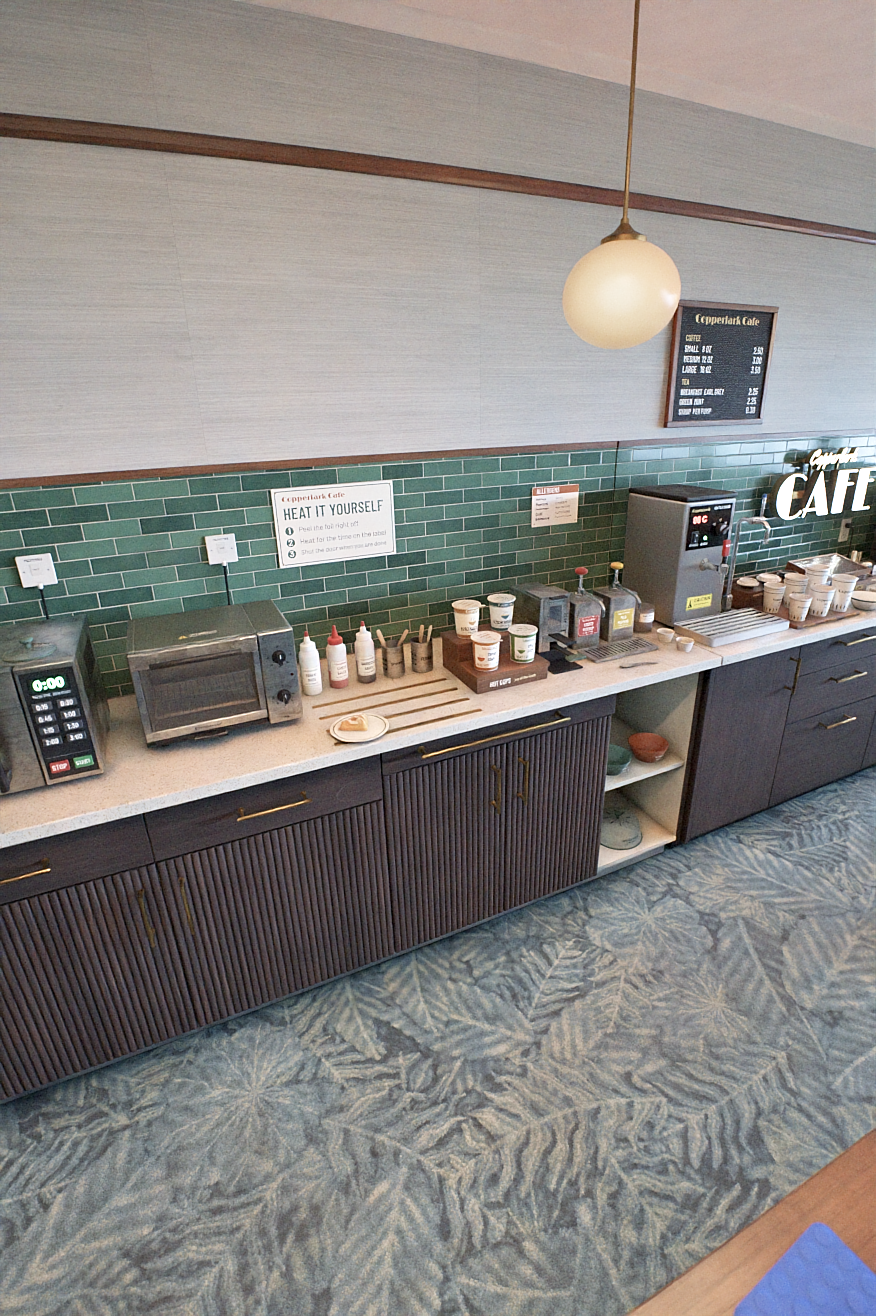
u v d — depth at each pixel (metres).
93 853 1.437
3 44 1.337
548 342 2.139
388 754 1.699
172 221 1.583
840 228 2.491
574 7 1.620
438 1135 1.552
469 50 1.736
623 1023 1.827
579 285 1.670
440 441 2.092
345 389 1.906
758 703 2.343
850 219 2.525
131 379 1.661
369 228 1.785
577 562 2.492
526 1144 1.527
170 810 1.484
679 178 2.142
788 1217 0.655
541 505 2.326
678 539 2.227
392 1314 1.229
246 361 1.765
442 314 1.955
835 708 2.596
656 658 2.095
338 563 2.071
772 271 2.443
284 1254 1.326
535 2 1.597
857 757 2.807
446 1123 1.579
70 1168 1.487
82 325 1.576
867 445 3.018
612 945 2.095
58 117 1.420
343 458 1.960
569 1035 1.797
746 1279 0.607
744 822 2.684
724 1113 1.578
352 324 1.853
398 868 1.850
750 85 2.047
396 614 2.225
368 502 2.041
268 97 1.579
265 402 1.823
